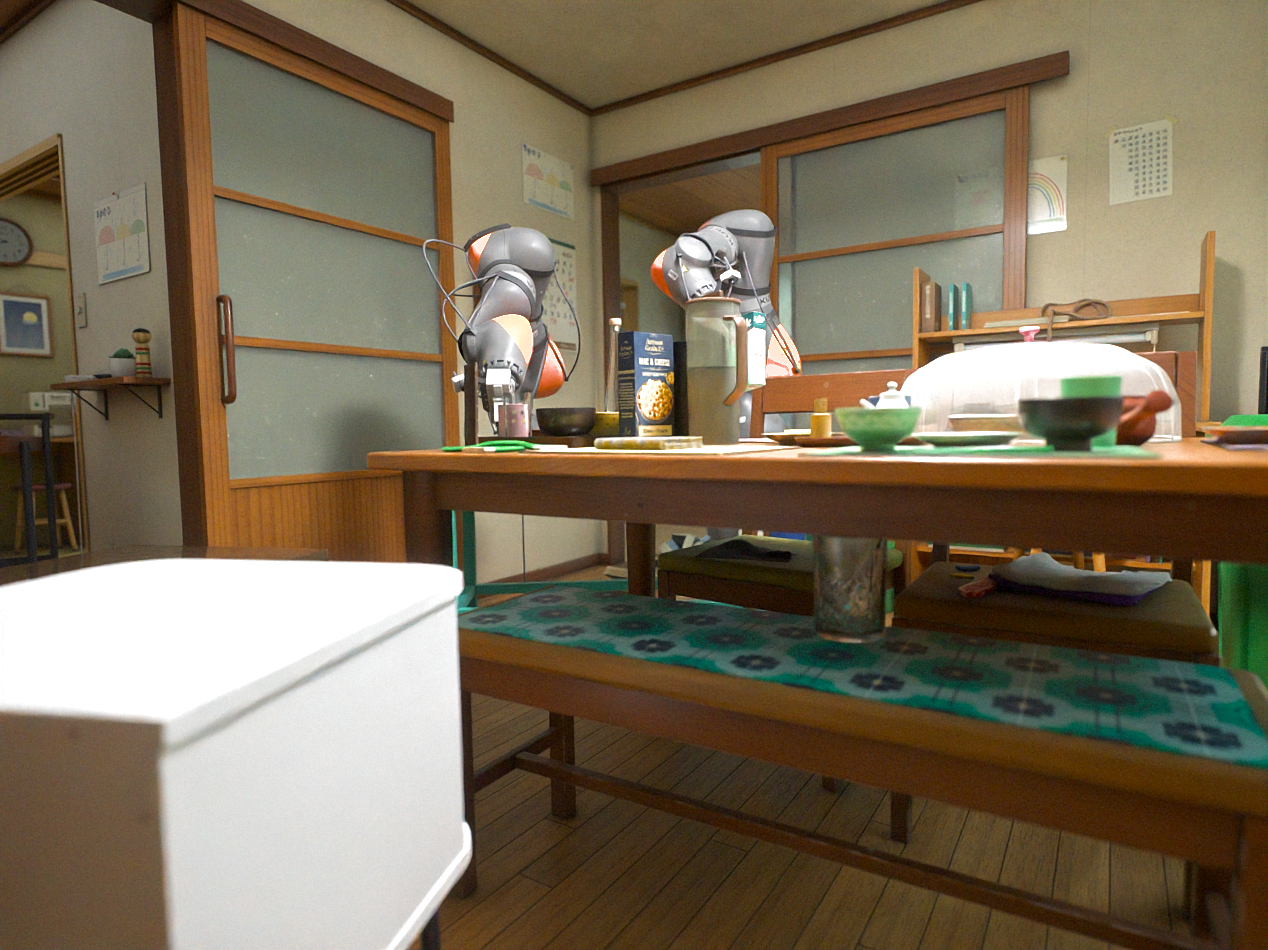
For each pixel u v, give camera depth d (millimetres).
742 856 1265
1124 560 2429
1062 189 2695
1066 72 2614
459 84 3040
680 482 1016
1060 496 770
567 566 3706
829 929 1079
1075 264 2690
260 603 682
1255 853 638
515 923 1104
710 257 1834
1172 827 676
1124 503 740
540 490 1154
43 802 431
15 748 432
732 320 1286
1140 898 1136
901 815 1293
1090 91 2631
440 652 744
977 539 816
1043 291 2751
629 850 1288
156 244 2419
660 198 5271
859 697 810
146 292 2476
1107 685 826
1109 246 2631
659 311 6100
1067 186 2688
